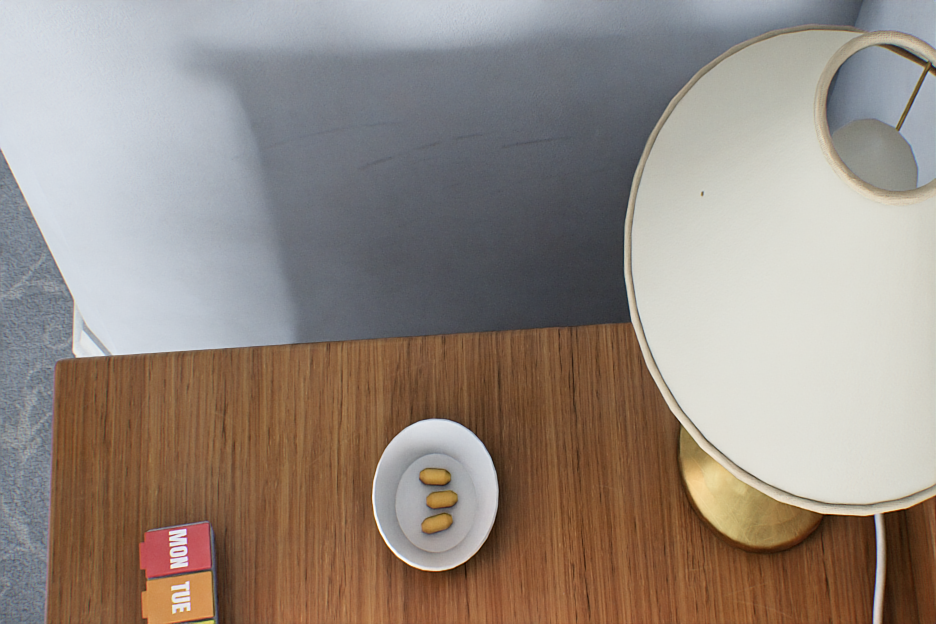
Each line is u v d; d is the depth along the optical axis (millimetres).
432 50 1268
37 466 1895
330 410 1137
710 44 1288
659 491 1124
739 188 804
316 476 1123
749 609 1101
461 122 1360
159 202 1437
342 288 1603
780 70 817
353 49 1260
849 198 754
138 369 1144
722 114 842
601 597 1102
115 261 1524
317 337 1694
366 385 1143
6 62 1245
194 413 1135
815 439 821
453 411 1138
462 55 1277
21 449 1900
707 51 1296
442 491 1111
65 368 1144
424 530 1103
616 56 1293
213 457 1126
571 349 1153
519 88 1322
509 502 1120
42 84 1272
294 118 1337
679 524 1117
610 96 1342
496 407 1140
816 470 830
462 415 1138
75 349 1760
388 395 1141
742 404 828
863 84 1261
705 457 1109
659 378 857
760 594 1104
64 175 1389
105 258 1518
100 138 1343
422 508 1114
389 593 1101
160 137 1348
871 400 806
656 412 1140
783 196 779
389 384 1144
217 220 1471
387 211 1479
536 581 1104
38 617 1844
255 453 1128
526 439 1133
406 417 1137
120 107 1306
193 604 1071
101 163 1376
